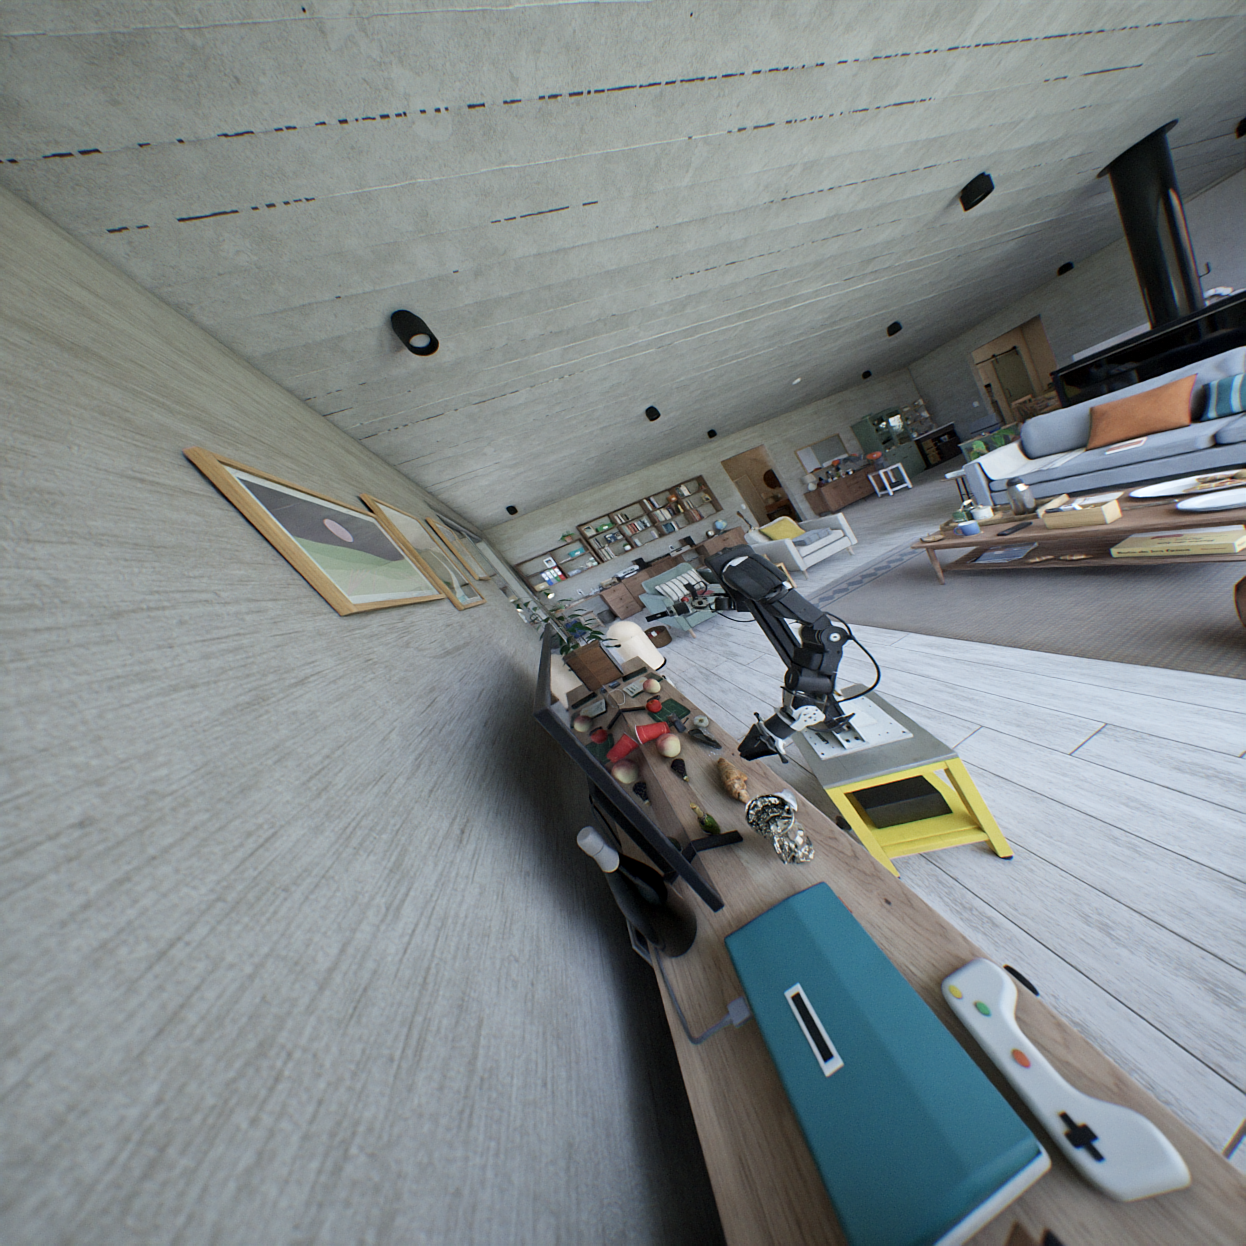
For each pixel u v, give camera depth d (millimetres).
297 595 592
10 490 336
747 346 2962
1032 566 1807
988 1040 346
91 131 676
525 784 825
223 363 1040
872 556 3410
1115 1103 304
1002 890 780
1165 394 2162
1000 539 1766
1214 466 1946
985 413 6926
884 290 3047
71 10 564
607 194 1215
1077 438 2644
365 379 1553
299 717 434
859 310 3247
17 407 400
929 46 1193
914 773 768
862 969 419
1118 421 2334
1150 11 1435
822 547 3577
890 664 1705
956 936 439
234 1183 195
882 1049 355
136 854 247
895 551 3245
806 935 468
